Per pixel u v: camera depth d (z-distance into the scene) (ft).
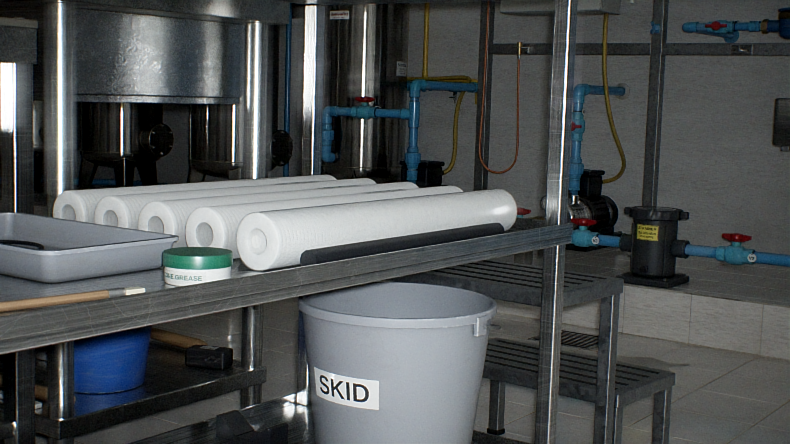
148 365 6.451
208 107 15.400
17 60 4.864
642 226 10.811
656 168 12.676
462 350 4.762
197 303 3.273
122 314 3.044
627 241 11.056
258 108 6.275
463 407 4.861
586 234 11.338
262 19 6.120
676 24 13.707
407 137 16.247
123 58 5.727
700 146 13.642
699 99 13.605
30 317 2.800
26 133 4.951
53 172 5.221
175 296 3.198
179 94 6.064
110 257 3.669
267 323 10.849
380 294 5.475
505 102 15.227
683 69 13.697
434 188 5.206
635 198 14.200
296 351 9.717
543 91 14.868
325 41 14.834
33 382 5.106
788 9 11.258
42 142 18.271
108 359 5.788
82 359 5.770
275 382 8.660
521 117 15.096
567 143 5.145
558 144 5.127
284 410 6.086
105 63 5.636
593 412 8.102
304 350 6.154
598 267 11.874
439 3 15.743
